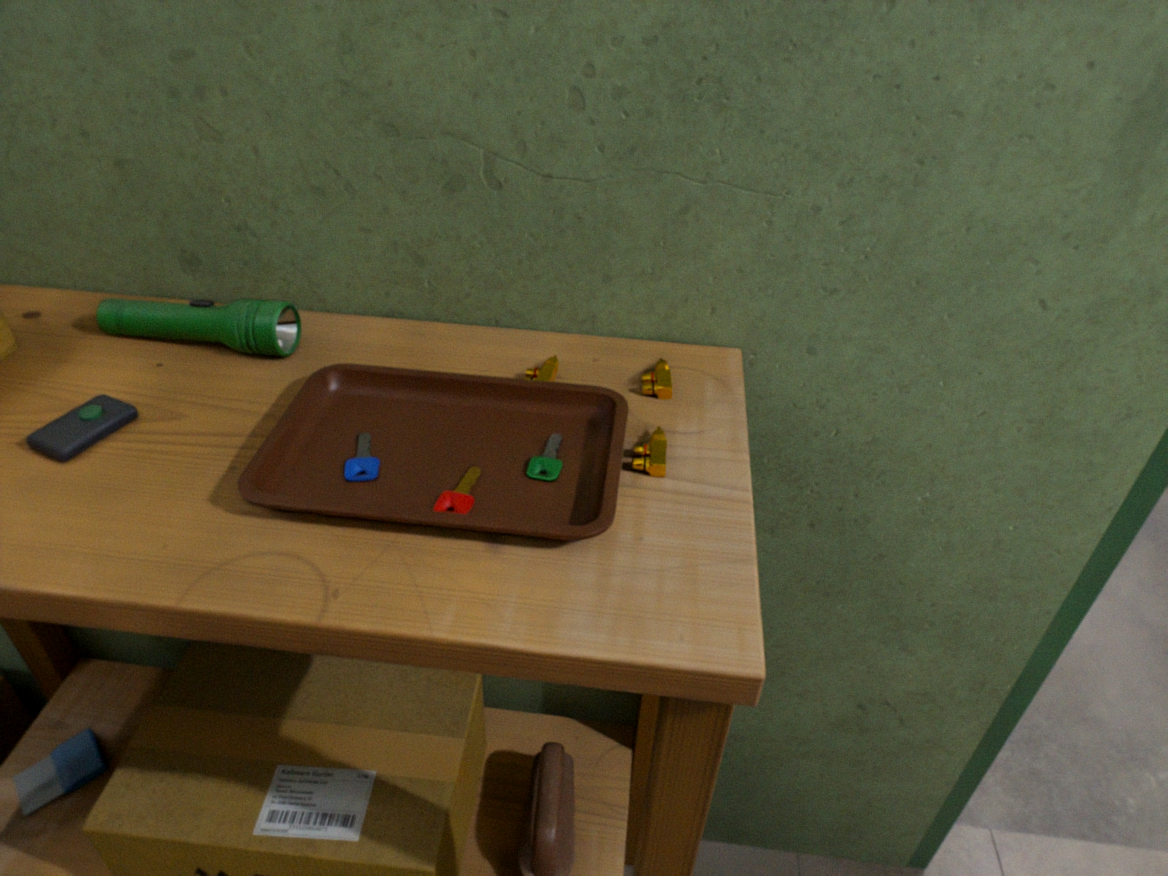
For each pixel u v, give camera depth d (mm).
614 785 968
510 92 592
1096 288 629
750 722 1025
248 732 843
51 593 461
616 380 649
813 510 800
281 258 698
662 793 532
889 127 576
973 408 708
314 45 588
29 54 616
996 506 770
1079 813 1270
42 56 616
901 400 711
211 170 656
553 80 583
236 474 545
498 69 583
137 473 543
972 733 985
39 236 713
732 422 609
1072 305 640
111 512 513
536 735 1017
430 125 613
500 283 688
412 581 475
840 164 595
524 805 945
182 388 622
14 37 610
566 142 609
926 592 850
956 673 922
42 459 551
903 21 535
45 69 622
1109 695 1444
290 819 773
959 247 622
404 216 661
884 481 768
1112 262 616
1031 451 728
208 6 580
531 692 1041
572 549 500
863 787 1083
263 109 621
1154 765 1339
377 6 567
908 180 596
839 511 797
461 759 829
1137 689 1456
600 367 663
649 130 597
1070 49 533
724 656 440
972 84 553
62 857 883
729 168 607
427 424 591
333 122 621
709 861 1193
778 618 901
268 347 639
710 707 469
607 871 889
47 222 704
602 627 453
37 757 973
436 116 609
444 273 688
